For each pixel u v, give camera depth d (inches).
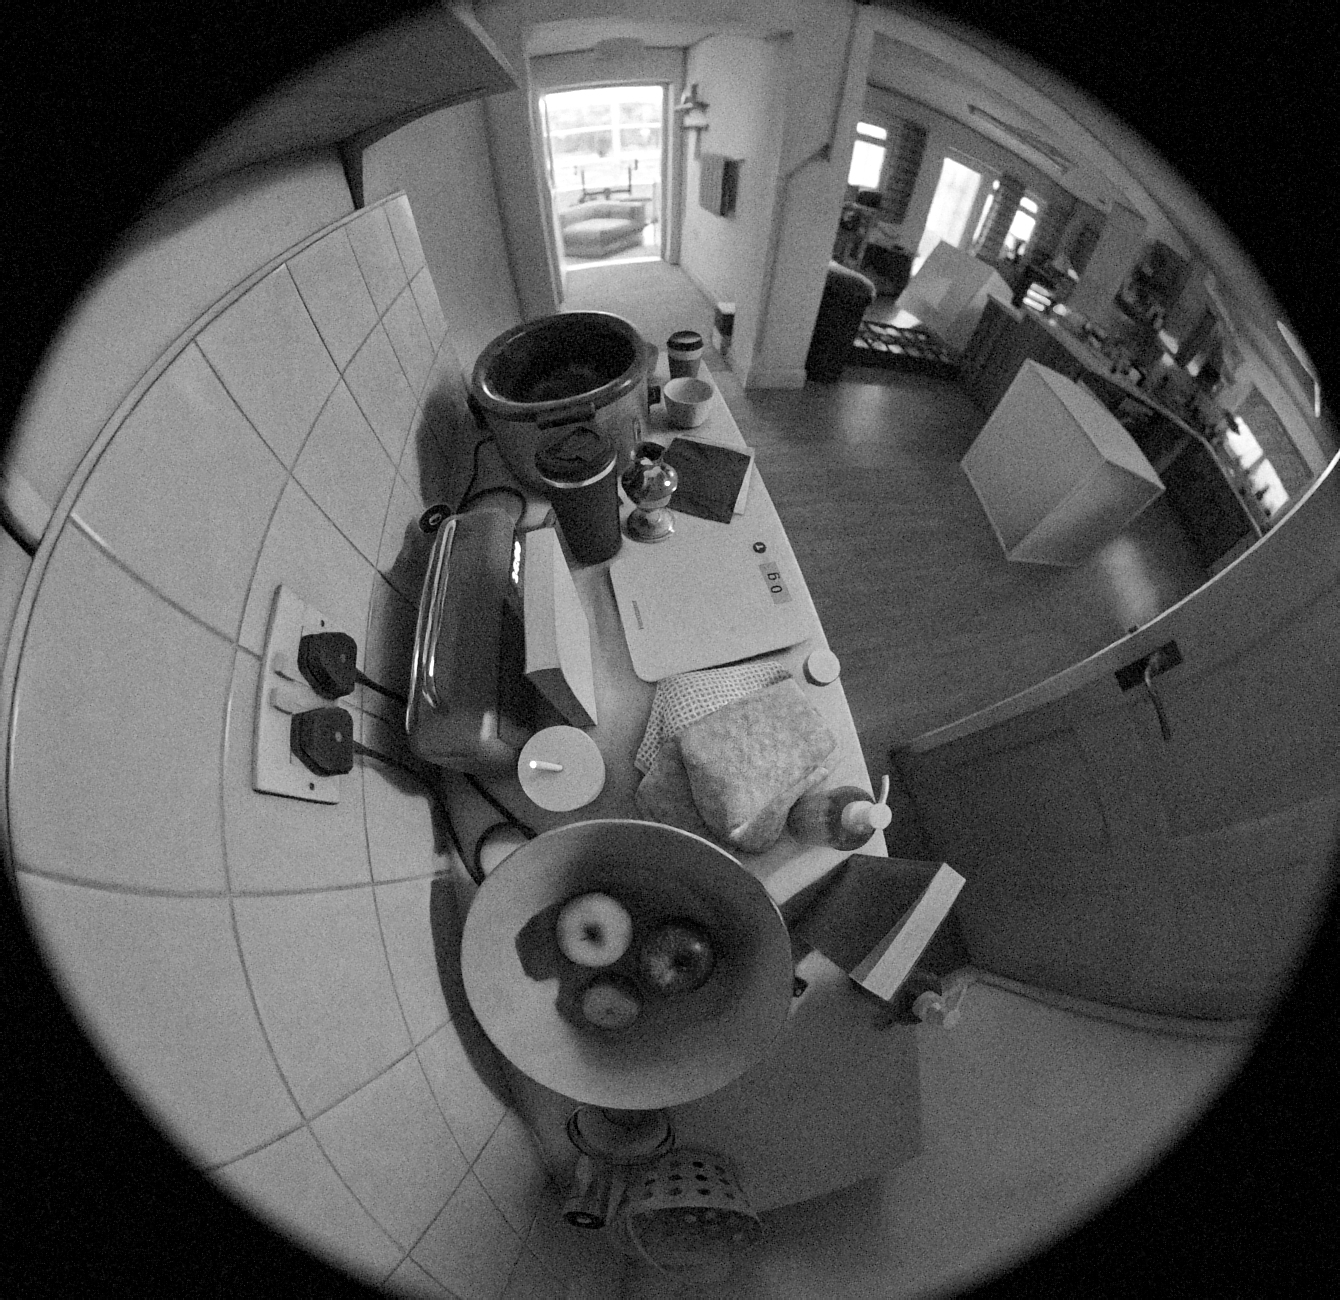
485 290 33.16
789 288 59.01
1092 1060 11.50
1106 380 48.82
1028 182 51.63
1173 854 13.68
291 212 4.47
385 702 14.11
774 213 43.84
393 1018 8.18
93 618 2.37
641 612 19.97
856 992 14.22
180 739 4.63
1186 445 63.78
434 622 12.23
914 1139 9.94
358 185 6.96
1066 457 46.76
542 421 16.92
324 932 7.33
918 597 63.00
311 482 10.18
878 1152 9.87
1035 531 58.01
